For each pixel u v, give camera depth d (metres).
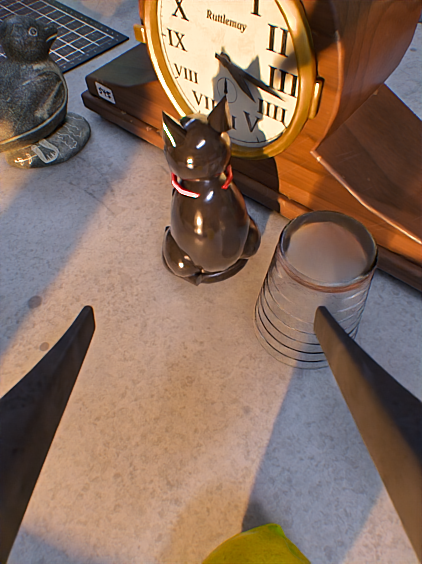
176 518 0.243
